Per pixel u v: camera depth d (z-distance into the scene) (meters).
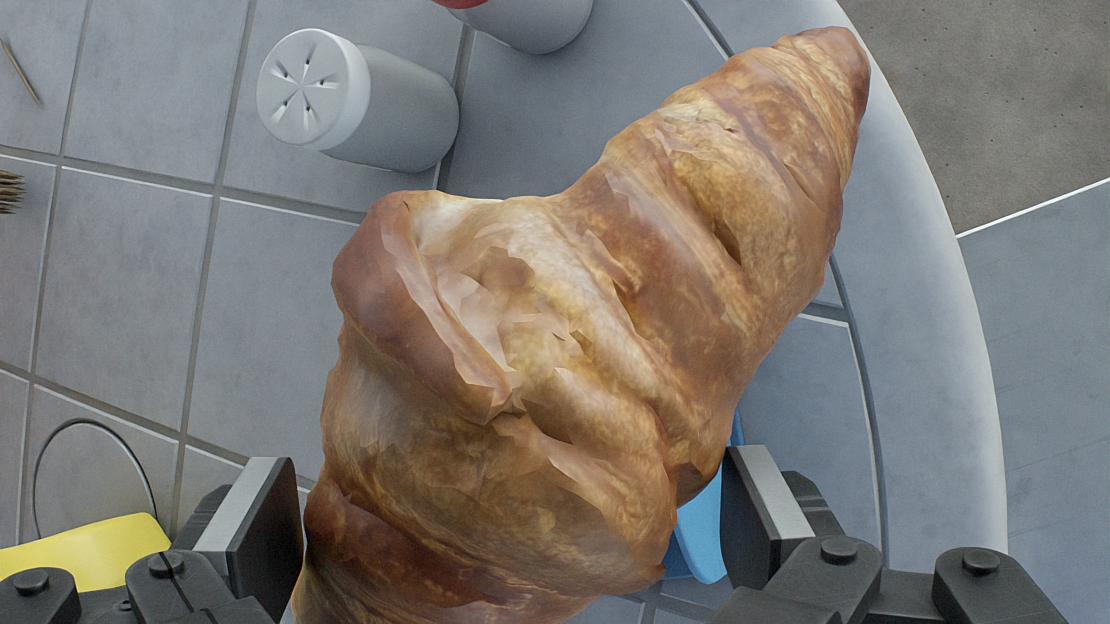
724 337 0.153
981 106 0.949
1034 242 0.459
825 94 0.164
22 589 0.117
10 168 0.469
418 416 0.146
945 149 0.964
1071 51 0.914
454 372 0.131
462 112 0.369
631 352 0.144
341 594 0.159
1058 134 0.921
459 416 0.141
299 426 0.396
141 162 0.431
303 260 0.396
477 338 0.141
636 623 0.342
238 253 0.408
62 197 0.452
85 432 0.445
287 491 0.165
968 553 0.124
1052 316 0.456
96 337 0.442
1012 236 0.464
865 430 0.314
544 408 0.139
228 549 0.135
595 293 0.146
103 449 0.440
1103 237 0.447
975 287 0.470
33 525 0.462
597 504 0.139
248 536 0.141
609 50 0.347
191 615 0.107
